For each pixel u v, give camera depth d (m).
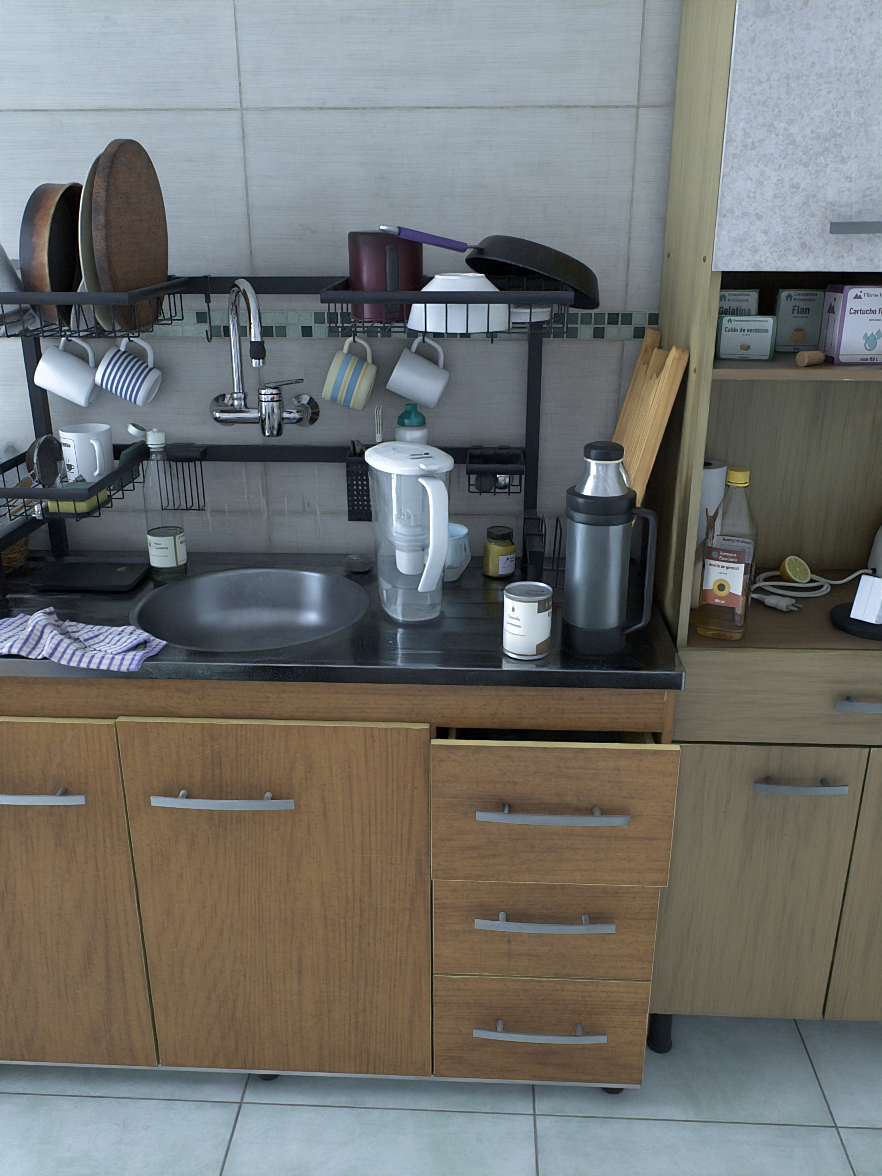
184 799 1.498
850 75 1.226
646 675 1.410
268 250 1.746
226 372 1.826
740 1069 1.809
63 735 1.504
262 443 1.870
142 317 1.580
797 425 1.794
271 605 1.883
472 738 1.834
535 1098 1.750
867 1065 1.818
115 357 1.742
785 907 1.672
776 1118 1.709
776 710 1.544
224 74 1.651
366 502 1.767
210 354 1.815
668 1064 1.820
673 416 1.589
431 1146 1.657
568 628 1.482
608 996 1.627
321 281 1.715
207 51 1.640
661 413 1.498
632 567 1.853
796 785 1.589
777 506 1.848
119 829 1.559
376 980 1.639
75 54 1.651
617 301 1.747
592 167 1.673
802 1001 1.740
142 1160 1.632
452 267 1.741
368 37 1.621
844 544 1.868
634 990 1.620
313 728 1.478
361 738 1.480
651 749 1.407
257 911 1.602
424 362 1.728
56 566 1.853
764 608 1.684
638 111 1.640
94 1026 1.705
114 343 1.817
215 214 1.729
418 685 1.463
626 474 1.593
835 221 1.285
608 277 1.734
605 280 1.736
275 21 1.620
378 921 1.597
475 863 1.489
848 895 1.658
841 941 1.691
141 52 1.645
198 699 1.489
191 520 1.930
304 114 1.666
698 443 1.420
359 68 1.638
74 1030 1.710
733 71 1.238
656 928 1.700
